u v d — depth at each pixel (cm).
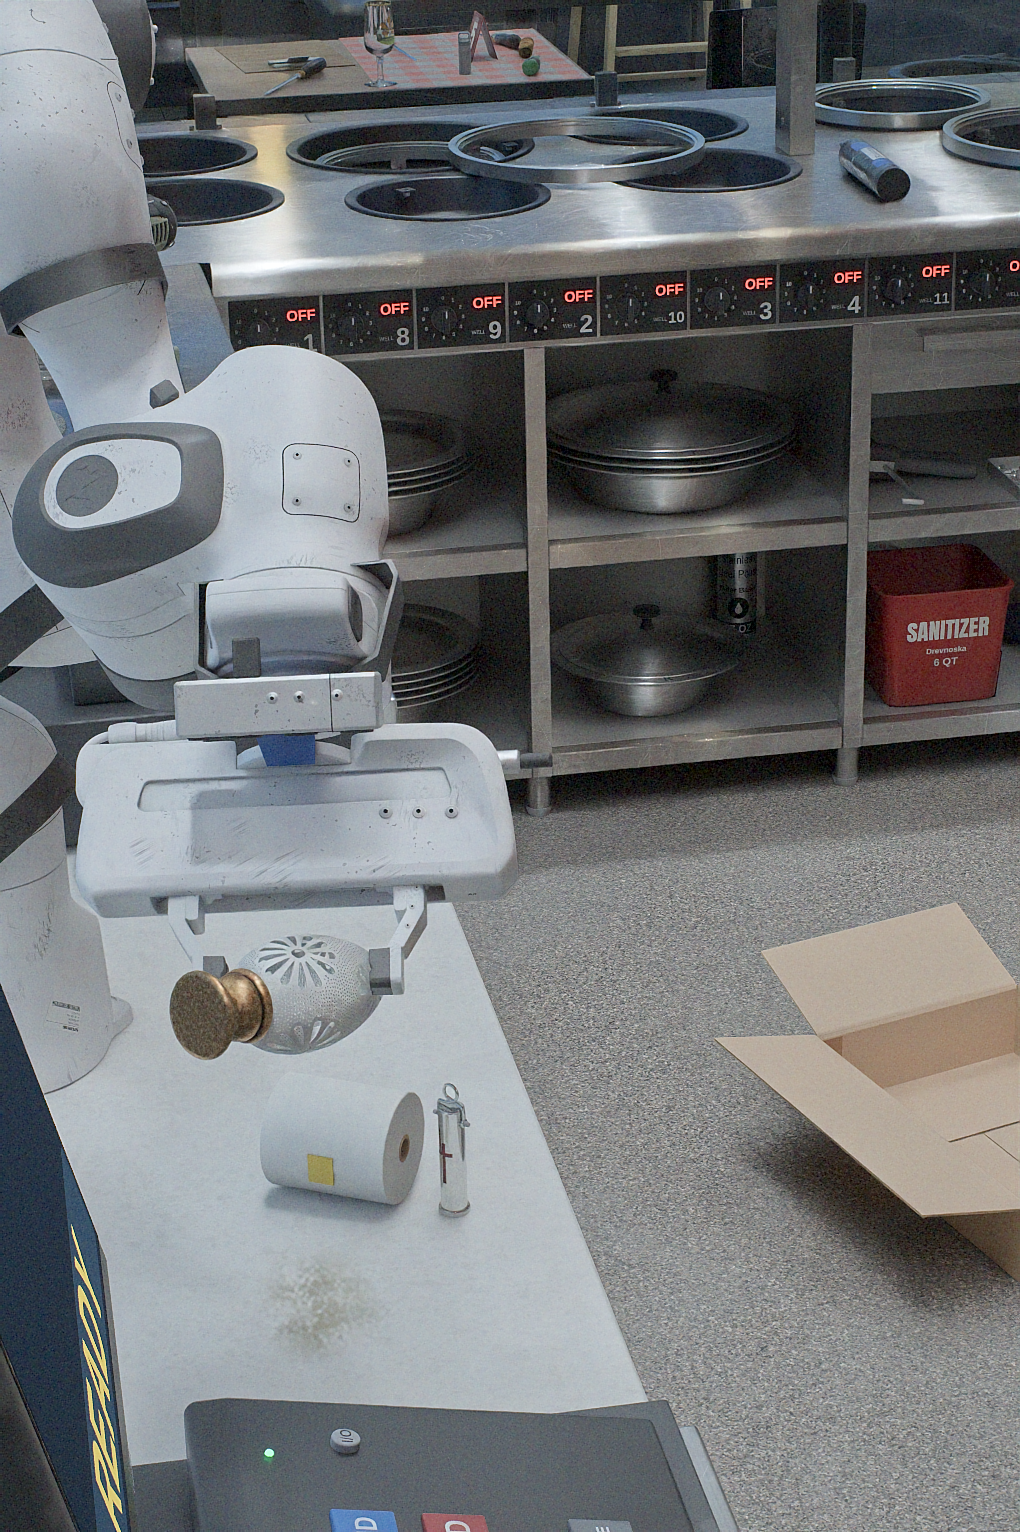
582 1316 166.6
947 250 416.2
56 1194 116.7
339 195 432.3
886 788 446.4
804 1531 285.3
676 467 423.3
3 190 150.5
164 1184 180.5
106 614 142.8
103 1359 114.9
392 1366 162.5
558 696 455.1
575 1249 172.9
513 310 407.5
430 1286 169.7
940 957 367.2
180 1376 162.1
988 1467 293.8
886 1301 320.9
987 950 369.3
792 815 438.1
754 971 392.6
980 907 408.6
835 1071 344.1
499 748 436.8
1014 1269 323.4
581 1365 162.2
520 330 408.8
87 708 223.6
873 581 458.5
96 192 151.5
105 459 141.0
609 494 433.9
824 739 441.8
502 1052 194.8
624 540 423.7
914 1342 313.8
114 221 152.7
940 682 446.8
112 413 156.4
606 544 423.4
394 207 439.2
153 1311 167.9
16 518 143.0
